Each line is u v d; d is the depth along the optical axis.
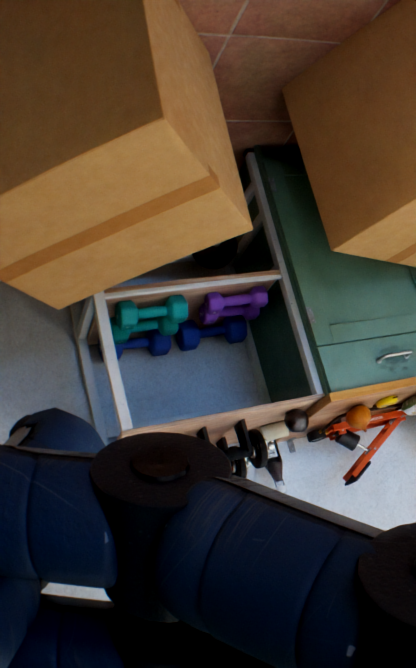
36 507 0.070
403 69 1.695
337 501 2.346
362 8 1.689
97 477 0.073
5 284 1.990
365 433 2.487
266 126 2.078
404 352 2.101
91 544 0.071
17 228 1.179
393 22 1.712
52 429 0.100
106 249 1.392
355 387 2.026
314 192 1.847
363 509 2.384
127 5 1.111
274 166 2.139
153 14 1.158
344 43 1.797
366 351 2.085
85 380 2.007
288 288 2.069
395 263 2.260
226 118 1.964
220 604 0.068
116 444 0.080
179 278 2.317
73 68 1.096
